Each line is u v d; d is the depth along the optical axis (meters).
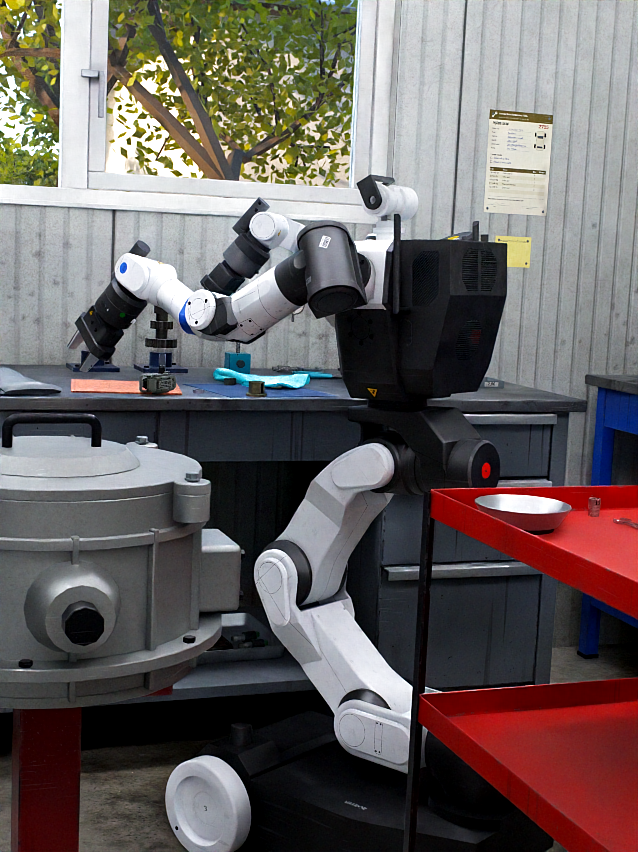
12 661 1.334
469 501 2.090
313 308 2.357
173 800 2.643
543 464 3.250
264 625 3.432
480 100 3.811
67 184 3.497
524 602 3.288
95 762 3.073
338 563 2.723
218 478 3.705
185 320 2.553
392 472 2.505
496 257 2.476
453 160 3.810
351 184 3.788
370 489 2.537
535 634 3.313
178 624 1.440
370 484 2.519
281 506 3.781
